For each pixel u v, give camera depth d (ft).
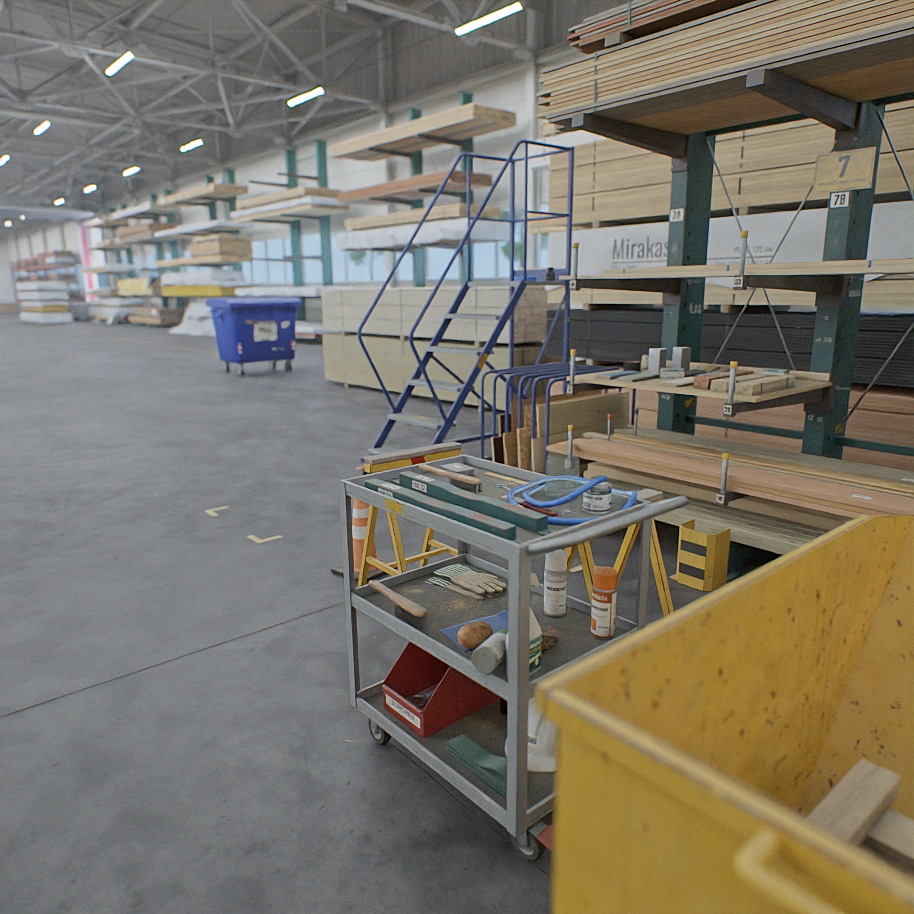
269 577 12.063
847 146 12.227
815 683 4.977
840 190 12.425
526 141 16.698
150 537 14.088
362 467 17.730
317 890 5.771
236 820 6.543
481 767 6.320
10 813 6.662
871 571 5.324
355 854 6.134
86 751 7.549
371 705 7.520
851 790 4.282
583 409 16.492
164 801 6.796
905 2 8.671
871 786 4.314
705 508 12.650
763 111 12.469
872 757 5.105
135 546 13.600
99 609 10.920
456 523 5.685
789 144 17.675
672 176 14.834
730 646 3.997
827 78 10.508
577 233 23.015
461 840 6.276
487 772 6.250
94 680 8.926
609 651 3.302
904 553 5.657
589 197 22.574
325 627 10.258
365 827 6.440
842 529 4.905
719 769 4.194
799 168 17.574
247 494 16.979
